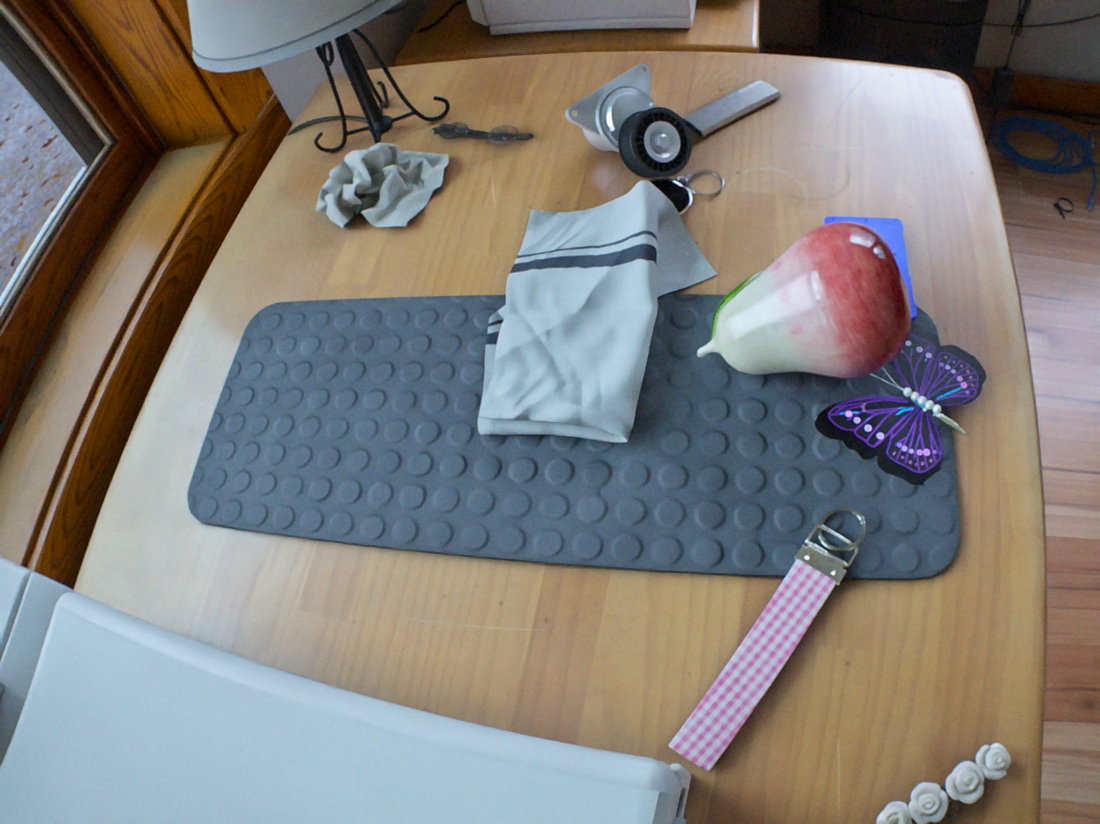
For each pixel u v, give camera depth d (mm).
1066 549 1056
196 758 241
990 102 1357
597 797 214
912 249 529
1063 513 1087
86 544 583
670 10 874
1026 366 463
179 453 572
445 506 495
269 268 657
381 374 561
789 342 439
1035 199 1420
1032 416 445
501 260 600
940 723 366
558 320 538
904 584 412
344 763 233
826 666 400
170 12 597
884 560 418
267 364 591
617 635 435
